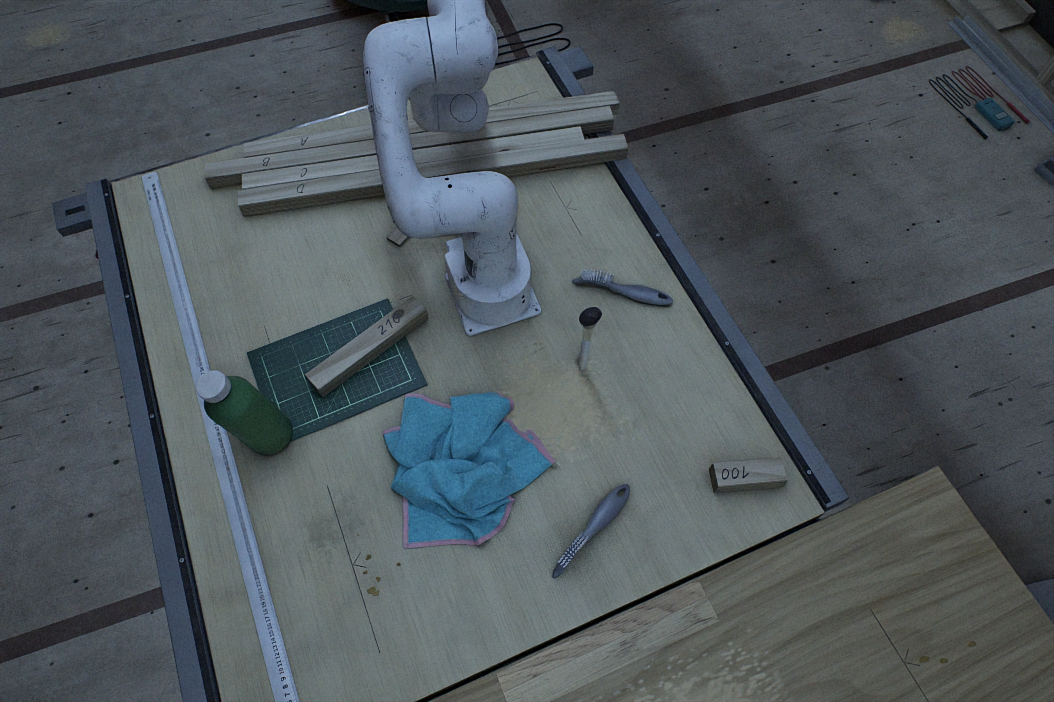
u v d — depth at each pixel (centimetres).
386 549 104.0
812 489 108.6
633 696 95.1
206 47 257.3
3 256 215.2
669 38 260.2
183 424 112.9
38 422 190.5
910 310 207.2
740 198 226.1
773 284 211.3
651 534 105.1
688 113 243.0
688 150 235.3
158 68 252.4
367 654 97.4
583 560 103.3
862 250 217.0
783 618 99.7
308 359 117.9
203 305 123.0
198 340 119.7
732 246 217.5
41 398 193.7
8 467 184.7
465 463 106.5
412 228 99.4
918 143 237.0
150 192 134.2
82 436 188.7
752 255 216.0
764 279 212.1
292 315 122.1
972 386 196.1
